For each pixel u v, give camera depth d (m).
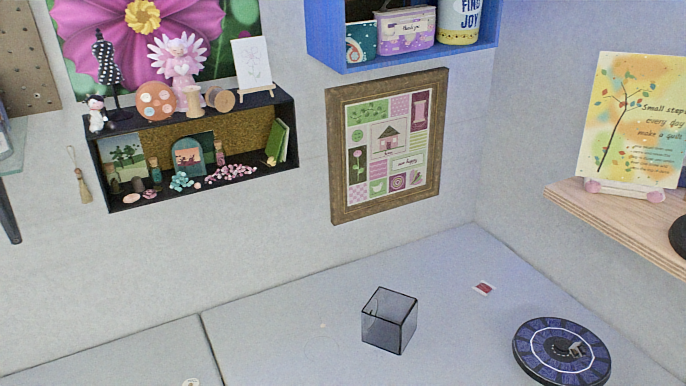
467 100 1.114
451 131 1.134
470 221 1.300
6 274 0.841
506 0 1.020
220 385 0.885
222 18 0.792
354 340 0.964
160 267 0.963
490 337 0.961
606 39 0.844
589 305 1.023
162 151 0.861
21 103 0.719
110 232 0.888
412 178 1.130
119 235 0.898
